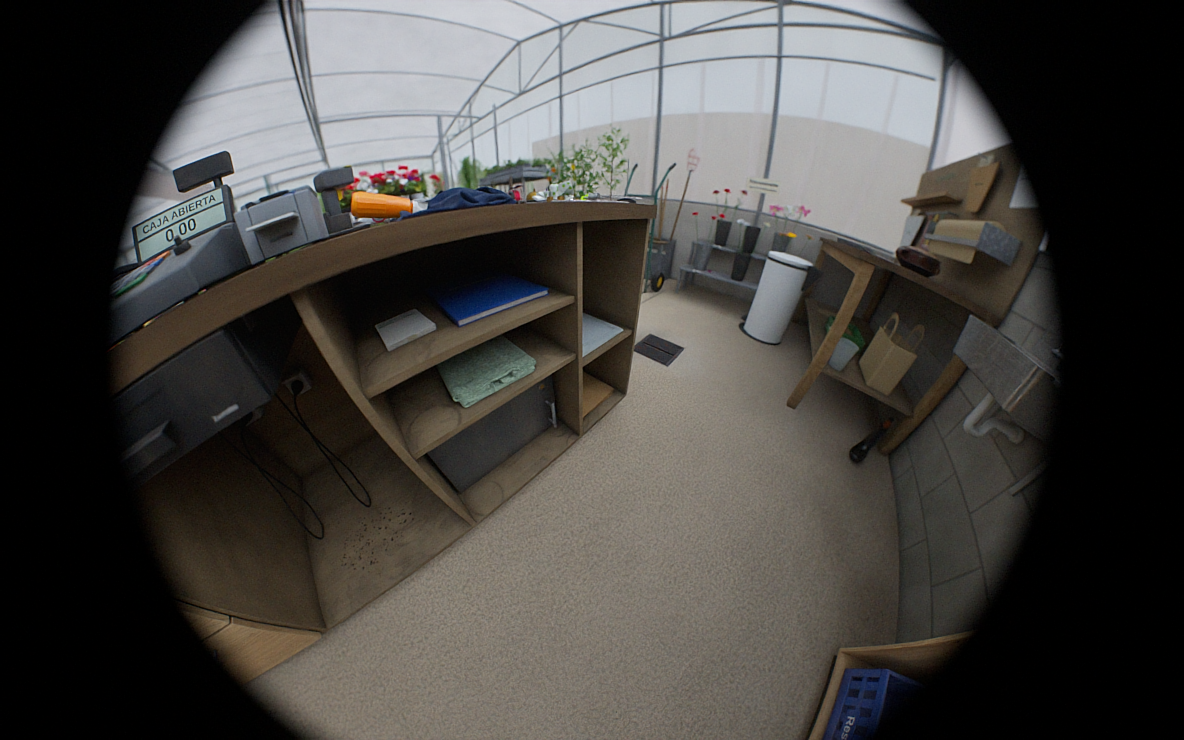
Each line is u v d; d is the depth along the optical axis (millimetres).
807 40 768
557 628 462
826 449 883
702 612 474
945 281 574
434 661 337
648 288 2618
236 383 134
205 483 185
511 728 227
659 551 643
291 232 213
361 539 512
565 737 218
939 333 609
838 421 1013
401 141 4546
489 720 236
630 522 729
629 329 913
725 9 959
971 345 267
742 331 1832
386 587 422
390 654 316
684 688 307
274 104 1263
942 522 293
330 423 689
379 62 1795
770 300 1532
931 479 428
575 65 2228
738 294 2451
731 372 1398
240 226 146
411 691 251
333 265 195
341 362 251
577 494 816
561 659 392
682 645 406
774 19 797
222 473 250
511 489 732
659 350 1594
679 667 357
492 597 518
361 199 376
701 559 607
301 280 172
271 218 180
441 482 544
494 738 198
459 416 490
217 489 214
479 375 568
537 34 2143
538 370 626
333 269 196
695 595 518
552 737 217
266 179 2502
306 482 610
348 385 267
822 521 622
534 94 2863
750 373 1388
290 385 511
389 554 500
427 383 574
